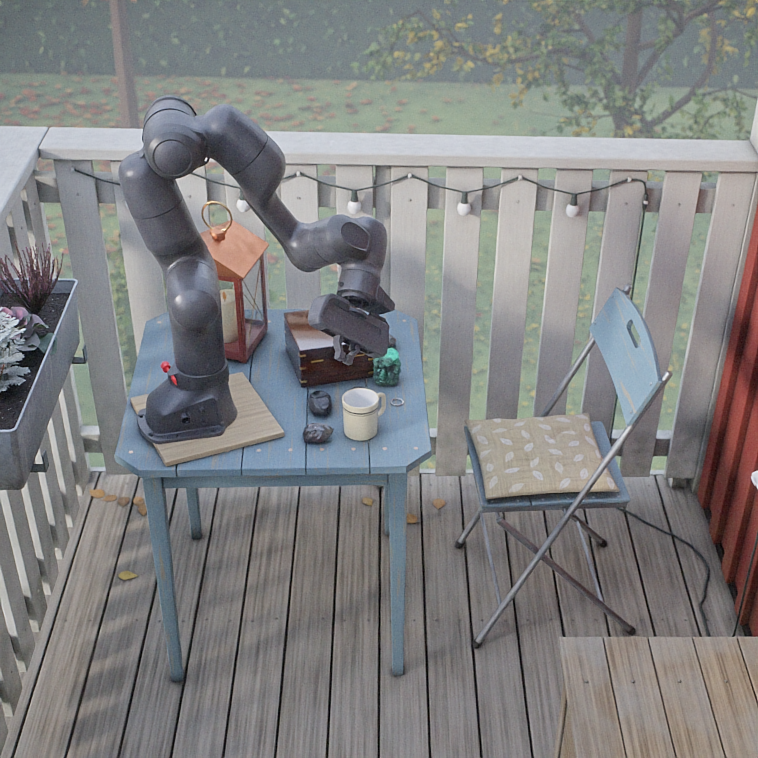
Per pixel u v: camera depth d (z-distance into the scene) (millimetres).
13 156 3004
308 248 2579
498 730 3042
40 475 3221
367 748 2983
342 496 3760
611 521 3709
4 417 2331
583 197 3214
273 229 2580
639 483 3864
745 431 3354
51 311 2648
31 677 3128
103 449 3657
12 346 2377
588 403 3618
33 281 2546
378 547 3578
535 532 3655
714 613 3404
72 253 3260
